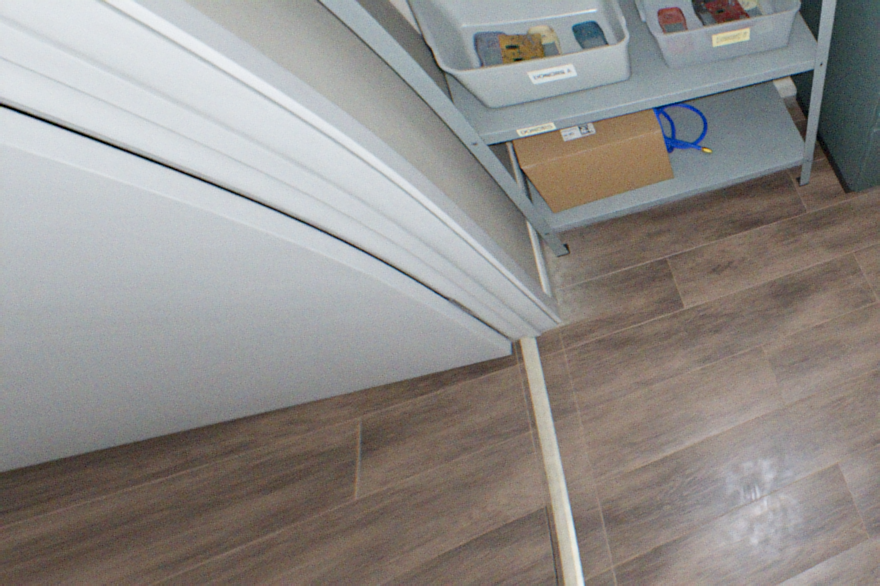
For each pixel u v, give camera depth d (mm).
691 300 1439
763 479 1246
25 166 672
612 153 1268
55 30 619
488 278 1074
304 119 696
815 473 1261
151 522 1183
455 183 1020
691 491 1223
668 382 1332
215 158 719
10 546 1182
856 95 1298
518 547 1151
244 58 660
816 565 1175
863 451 1294
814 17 1385
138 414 1137
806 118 1761
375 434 1237
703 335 1396
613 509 1195
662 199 1424
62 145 674
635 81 1117
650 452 1255
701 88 1130
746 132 1545
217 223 745
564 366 1331
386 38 838
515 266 1149
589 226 1519
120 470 1219
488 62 1100
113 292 838
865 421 1326
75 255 776
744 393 1334
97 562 1165
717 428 1291
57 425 1114
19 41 616
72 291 829
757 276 1489
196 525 1177
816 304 1463
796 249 1540
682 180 1449
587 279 1444
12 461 1191
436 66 1219
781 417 1314
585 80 1069
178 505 1192
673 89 1116
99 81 639
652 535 1177
